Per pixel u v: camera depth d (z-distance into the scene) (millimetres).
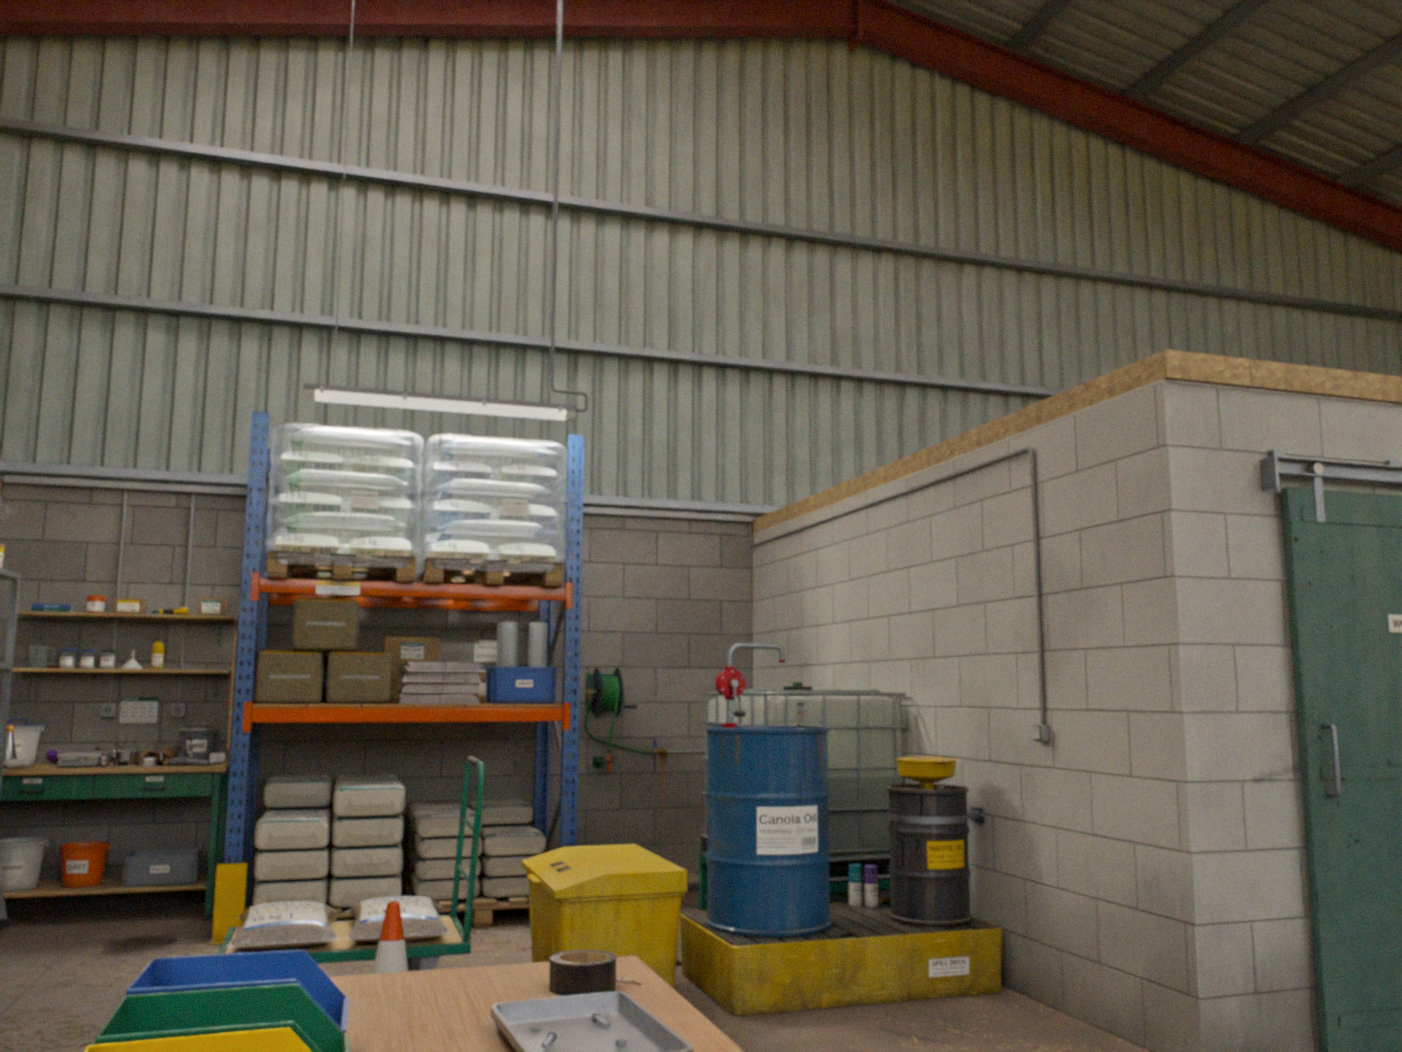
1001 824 5196
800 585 7602
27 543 7043
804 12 9465
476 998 1724
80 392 7537
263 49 8221
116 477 7474
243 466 7788
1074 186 10337
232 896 6021
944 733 5719
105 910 6827
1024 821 5025
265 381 7943
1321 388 4512
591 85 8979
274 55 8240
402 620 7673
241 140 8090
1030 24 9782
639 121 9064
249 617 6282
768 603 8153
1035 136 10275
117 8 7769
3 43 7719
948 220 9842
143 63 7950
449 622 7767
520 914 6749
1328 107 10174
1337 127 10421
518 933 6215
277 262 8045
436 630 7733
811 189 9504
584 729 7951
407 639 7221
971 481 5586
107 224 7732
